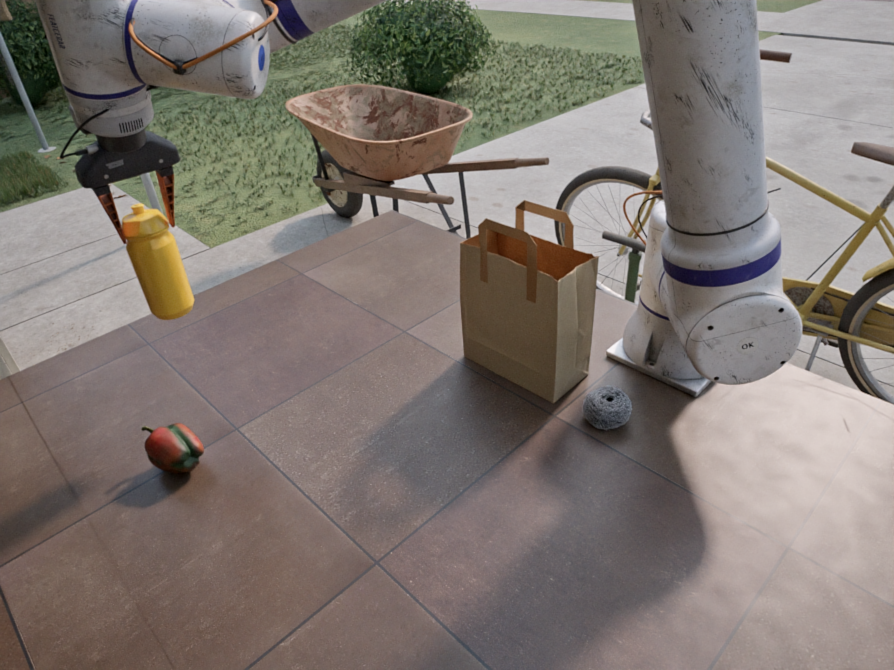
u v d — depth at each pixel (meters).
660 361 1.103
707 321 0.841
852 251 1.744
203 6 0.694
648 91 0.745
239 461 1.025
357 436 1.057
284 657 0.746
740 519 0.868
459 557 0.848
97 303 2.937
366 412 1.107
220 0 0.751
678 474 0.944
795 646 0.716
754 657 0.709
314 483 0.975
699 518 0.875
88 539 0.909
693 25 0.651
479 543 0.864
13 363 1.851
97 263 3.297
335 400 1.139
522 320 1.057
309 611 0.794
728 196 0.758
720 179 0.746
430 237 1.677
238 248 3.334
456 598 0.797
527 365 1.096
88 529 0.925
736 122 0.707
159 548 0.889
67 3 0.648
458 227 3.170
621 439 1.012
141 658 0.754
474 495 0.936
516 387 1.138
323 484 0.972
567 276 0.972
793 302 2.038
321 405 1.130
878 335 1.895
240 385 1.194
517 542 0.862
